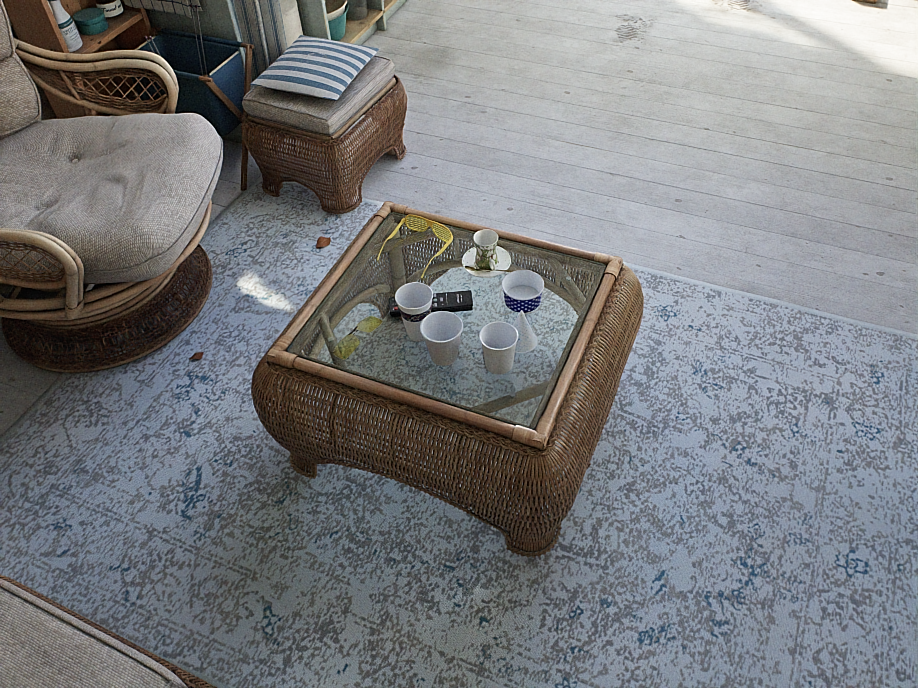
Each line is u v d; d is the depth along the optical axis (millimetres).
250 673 1664
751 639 1674
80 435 2100
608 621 1711
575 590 1761
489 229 1961
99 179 2094
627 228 2596
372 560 1828
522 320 1654
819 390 2112
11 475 2022
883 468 1943
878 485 1911
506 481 1565
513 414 2095
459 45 3463
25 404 2186
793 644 1663
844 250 2487
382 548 1847
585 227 2607
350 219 2669
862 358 2181
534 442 1532
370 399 1644
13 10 2392
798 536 1829
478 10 3683
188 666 1678
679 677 1627
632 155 2868
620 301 1833
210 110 2598
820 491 1906
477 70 3313
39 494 1980
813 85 3143
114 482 1996
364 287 2199
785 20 3512
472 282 2441
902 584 1742
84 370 2232
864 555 1791
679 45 3395
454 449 1596
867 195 2667
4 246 1795
